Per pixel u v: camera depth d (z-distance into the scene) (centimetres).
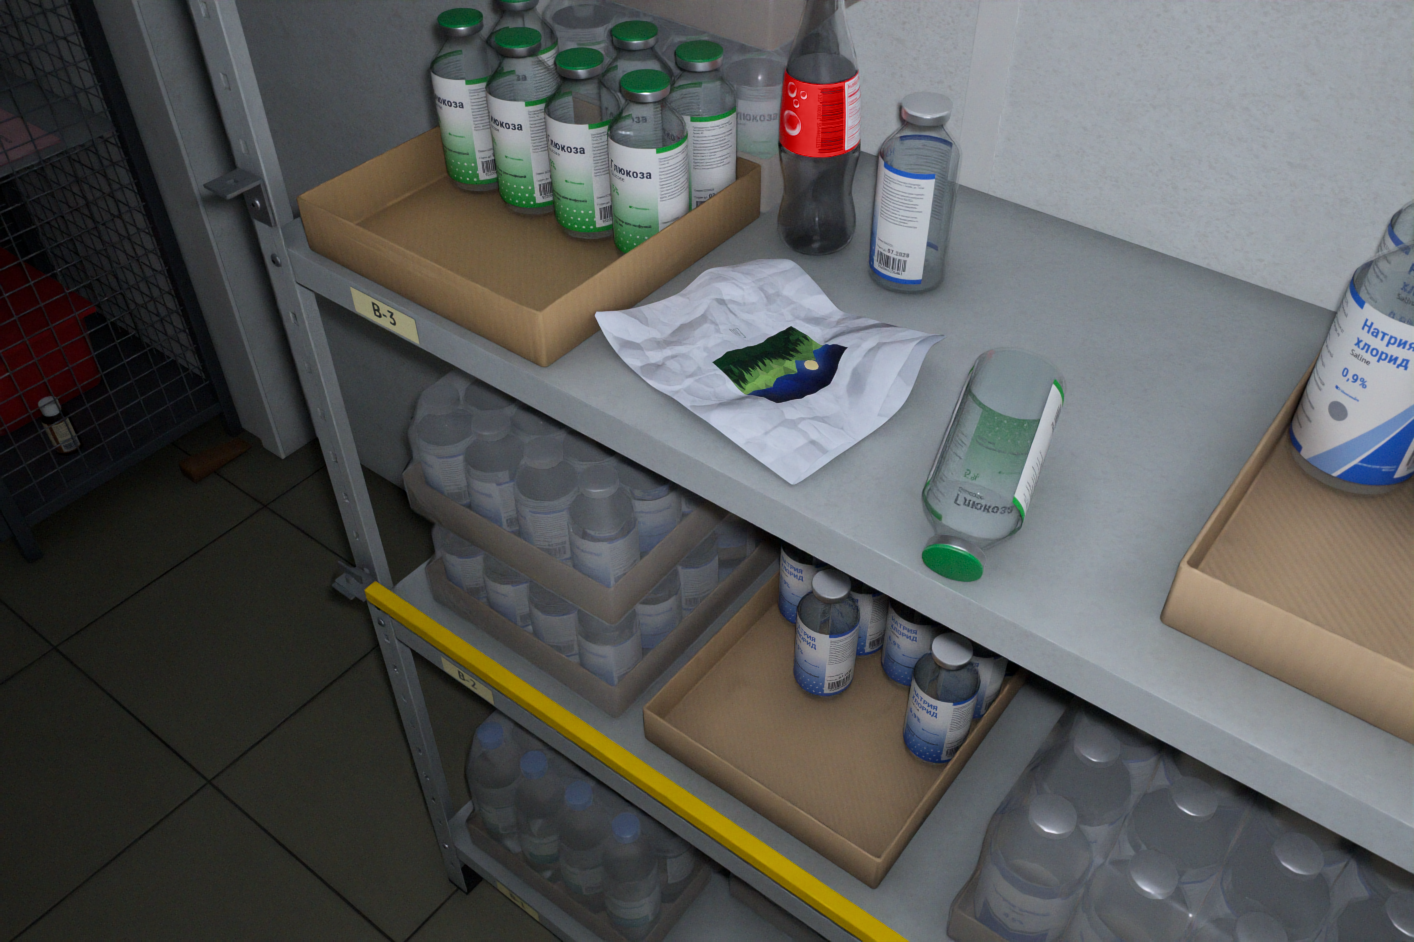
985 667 105.2
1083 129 90.4
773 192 95.2
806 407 76.6
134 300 222.5
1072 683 64.2
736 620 115.8
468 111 92.3
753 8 85.4
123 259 219.8
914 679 102.7
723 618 121.0
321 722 178.6
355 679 184.4
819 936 136.6
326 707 180.6
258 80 169.8
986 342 82.8
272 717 179.3
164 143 182.0
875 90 100.0
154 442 212.4
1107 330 83.8
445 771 172.2
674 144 83.1
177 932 154.7
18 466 207.3
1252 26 79.2
